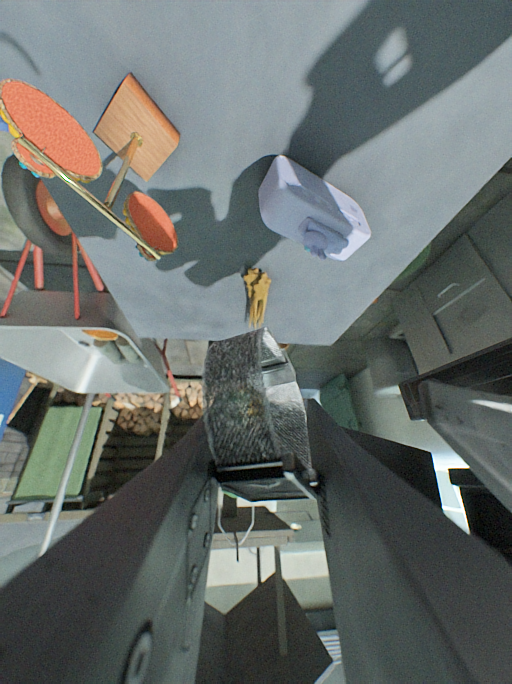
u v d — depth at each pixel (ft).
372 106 0.738
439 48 0.637
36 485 7.303
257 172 0.898
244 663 1.972
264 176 0.911
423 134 0.805
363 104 0.734
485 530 0.401
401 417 7.676
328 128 0.785
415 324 4.974
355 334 7.111
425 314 4.675
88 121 0.756
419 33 0.614
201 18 0.587
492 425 0.211
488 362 0.425
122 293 1.504
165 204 1.000
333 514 0.200
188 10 0.576
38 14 0.576
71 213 1.026
